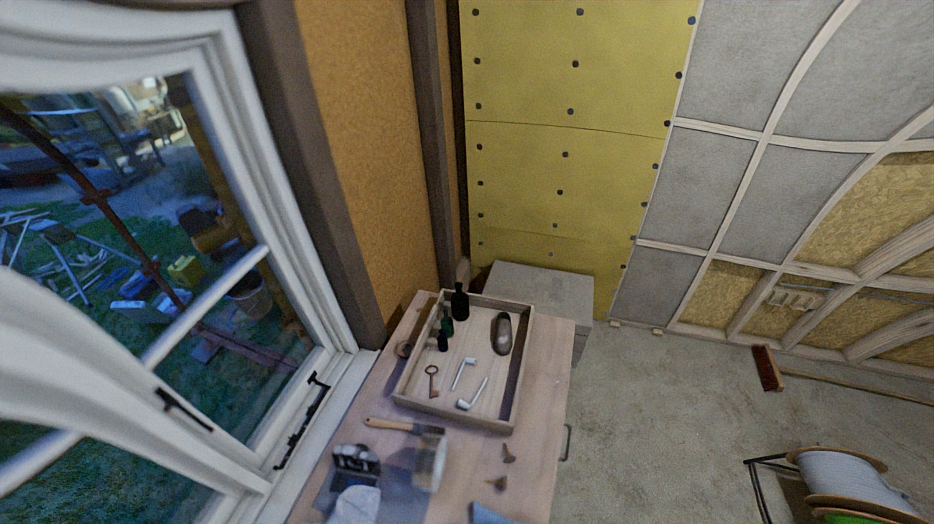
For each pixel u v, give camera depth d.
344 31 0.714
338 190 0.738
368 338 1.019
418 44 1.006
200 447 0.524
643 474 1.342
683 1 0.888
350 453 0.726
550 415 0.845
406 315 1.154
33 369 0.299
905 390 1.466
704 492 1.228
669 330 1.918
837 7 0.800
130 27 0.323
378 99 0.929
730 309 1.747
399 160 1.131
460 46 1.314
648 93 1.138
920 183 1.042
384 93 0.951
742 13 0.866
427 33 0.975
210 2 0.372
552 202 1.620
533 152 1.480
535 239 1.805
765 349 1.665
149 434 0.451
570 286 1.751
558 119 1.340
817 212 1.156
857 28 0.817
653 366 1.779
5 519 1.290
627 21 0.996
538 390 0.904
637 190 1.421
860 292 1.364
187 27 0.378
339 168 0.832
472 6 1.135
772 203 1.219
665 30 0.968
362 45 0.794
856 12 0.802
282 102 0.538
